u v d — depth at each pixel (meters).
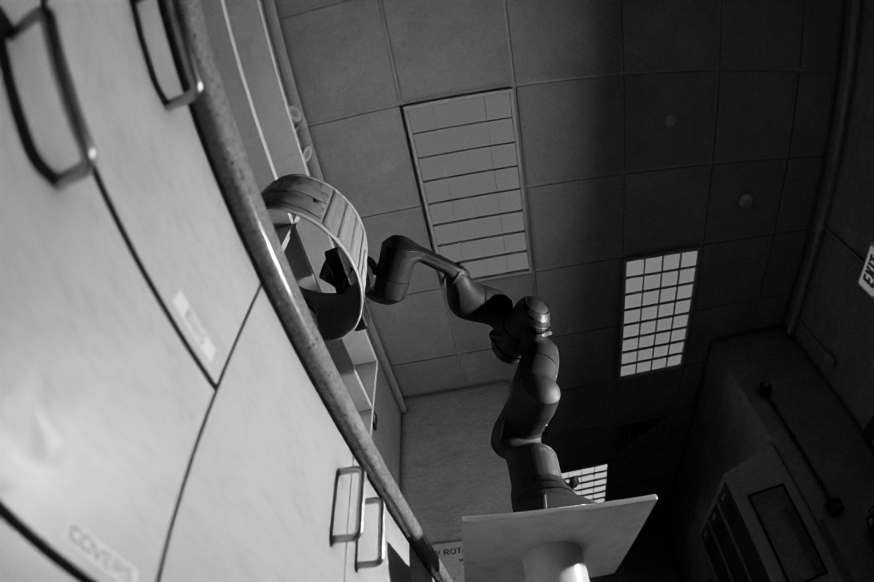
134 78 0.253
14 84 0.137
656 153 2.739
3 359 0.138
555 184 2.792
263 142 1.095
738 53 2.378
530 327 1.310
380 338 3.335
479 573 0.871
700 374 4.083
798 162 2.871
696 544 4.723
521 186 2.740
